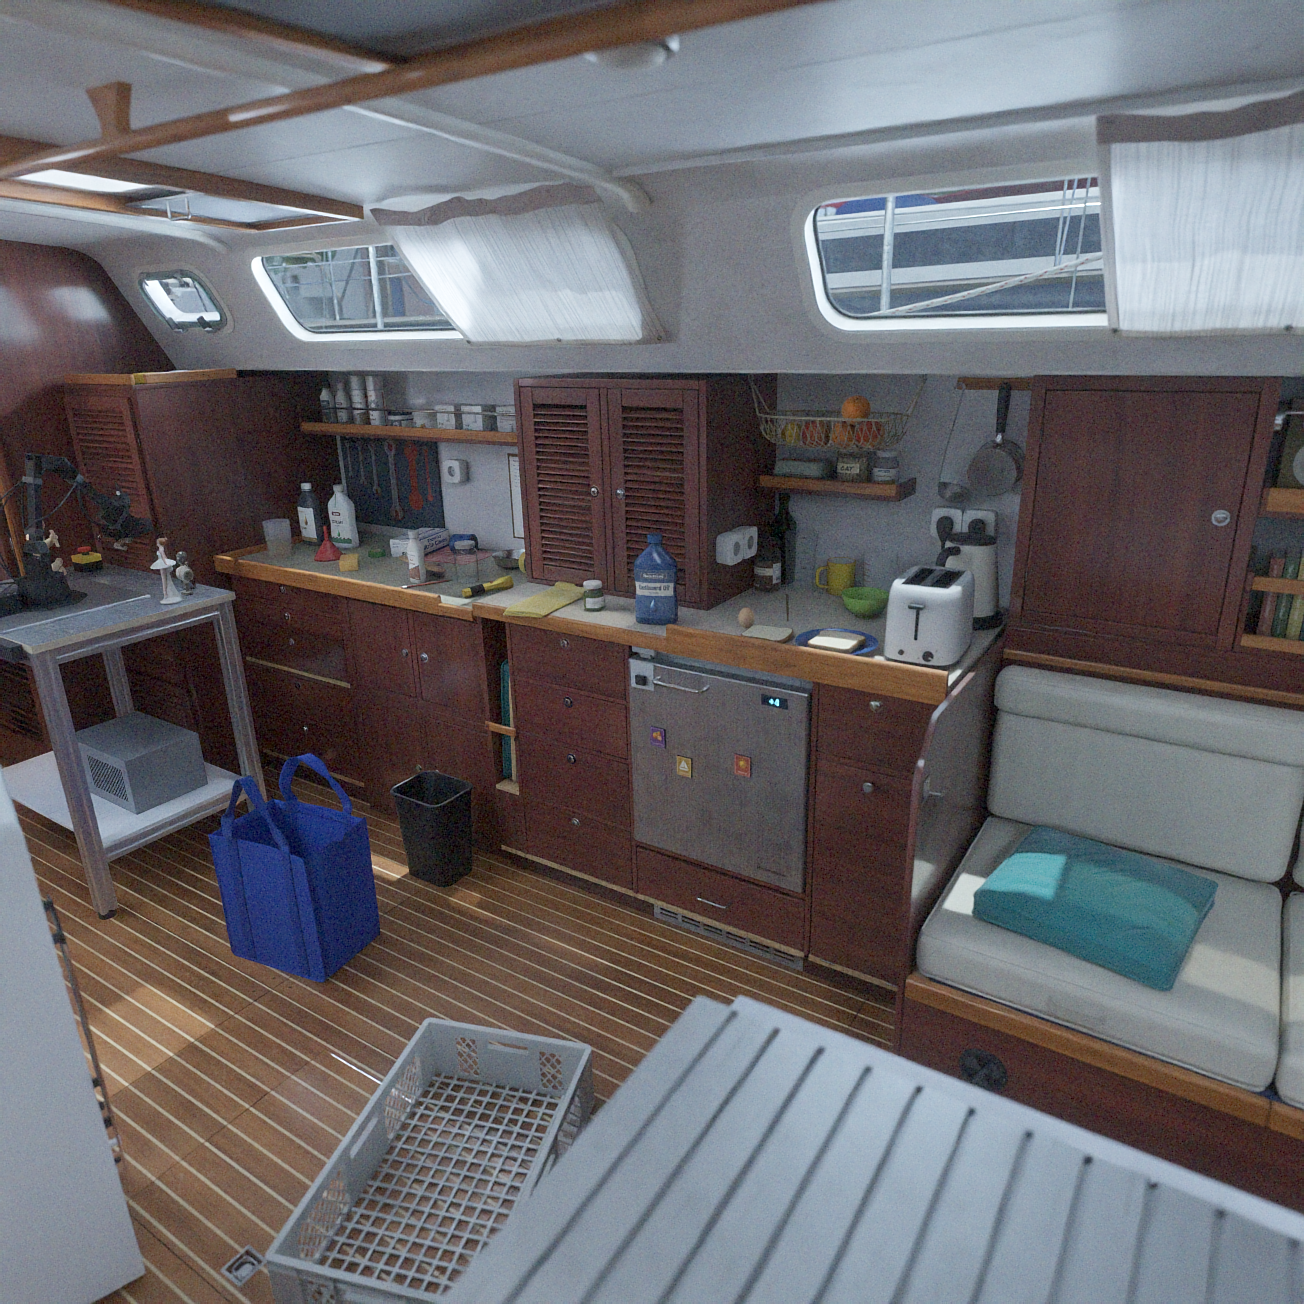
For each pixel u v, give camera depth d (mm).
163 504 3217
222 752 3561
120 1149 1650
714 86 1411
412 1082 2152
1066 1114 1822
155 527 3241
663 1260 902
